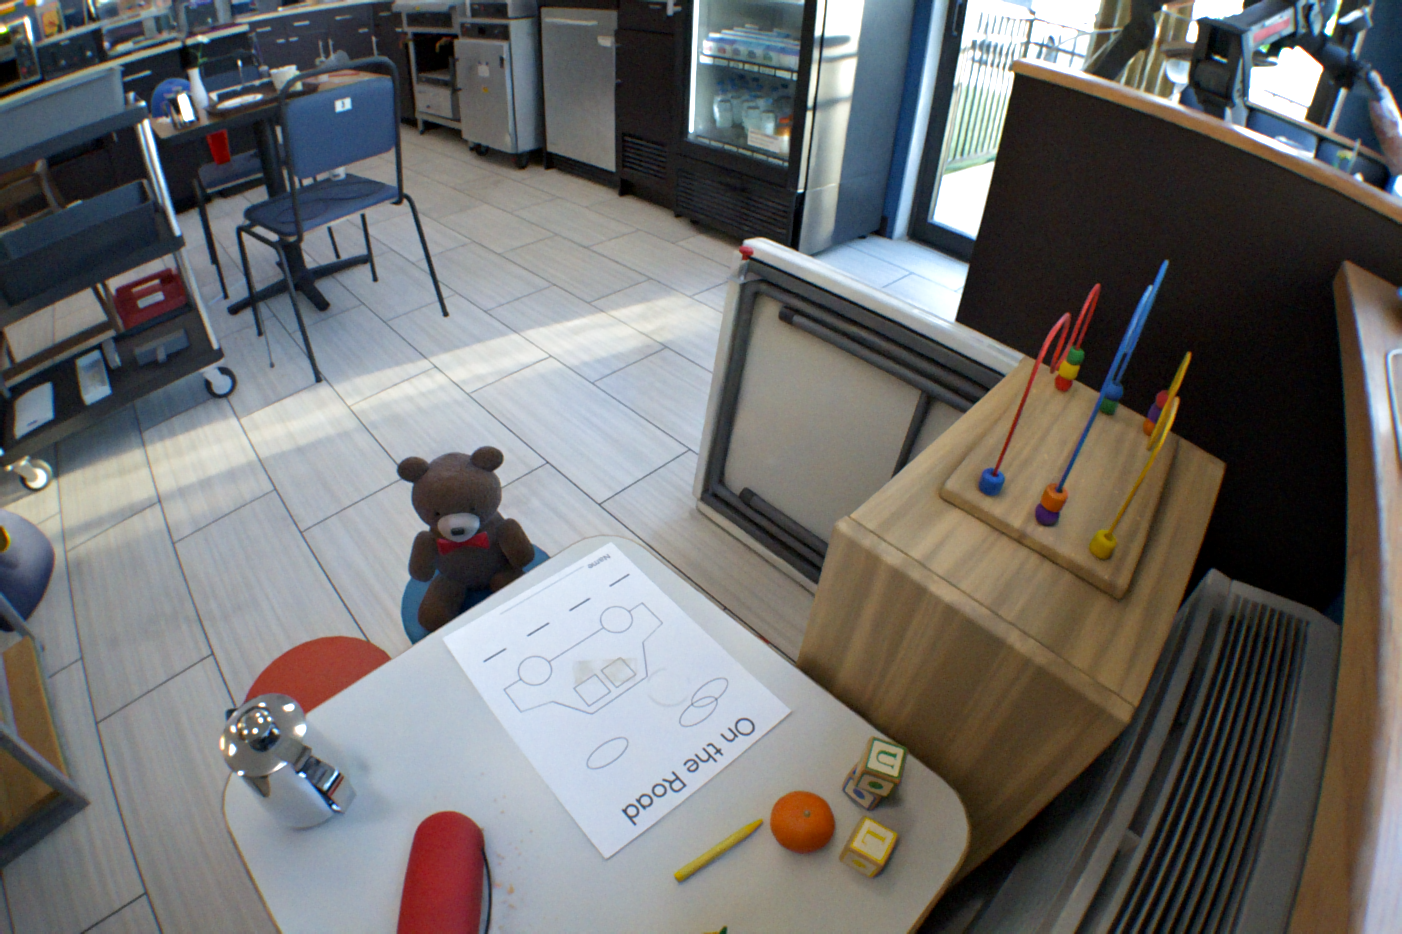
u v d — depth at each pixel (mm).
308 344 1791
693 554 1425
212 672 1114
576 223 2816
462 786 536
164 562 1304
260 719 437
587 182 3265
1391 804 123
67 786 820
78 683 1042
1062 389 684
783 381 1258
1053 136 753
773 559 1391
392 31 3801
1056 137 751
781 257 1126
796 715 608
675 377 1924
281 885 447
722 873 494
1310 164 536
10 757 834
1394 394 299
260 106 1646
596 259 2527
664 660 648
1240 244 640
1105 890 495
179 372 1620
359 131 1586
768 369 1274
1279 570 749
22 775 817
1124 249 754
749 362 1301
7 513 1093
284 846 473
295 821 470
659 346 2049
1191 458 637
